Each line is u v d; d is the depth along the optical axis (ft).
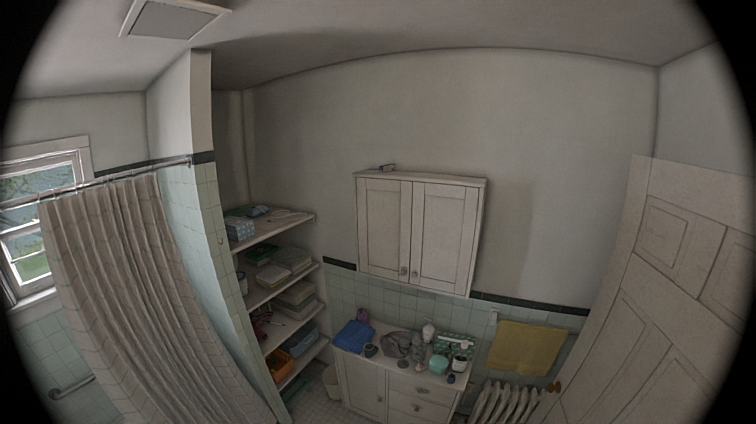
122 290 1.969
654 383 1.222
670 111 1.801
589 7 1.353
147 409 2.072
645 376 1.347
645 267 1.709
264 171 5.888
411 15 2.278
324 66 4.359
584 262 3.237
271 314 5.597
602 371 2.032
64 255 1.394
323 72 4.407
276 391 4.557
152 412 2.143
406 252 4.051
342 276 5.613
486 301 4.209
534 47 2.683
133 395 1.924
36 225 2.005
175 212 3.563
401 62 3.725
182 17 1.399
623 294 2.025
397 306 5.146
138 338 2.101
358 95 4.240
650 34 1.314
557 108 2.887
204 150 2.919
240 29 2.215
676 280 1.267
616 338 1.961
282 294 5.439
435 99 3.685
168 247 2.626
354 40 3.079
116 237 1.923
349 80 4.227
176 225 3.694
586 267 3.235
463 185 3.343
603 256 3.054
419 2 1.965
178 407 2.562
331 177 5.001
